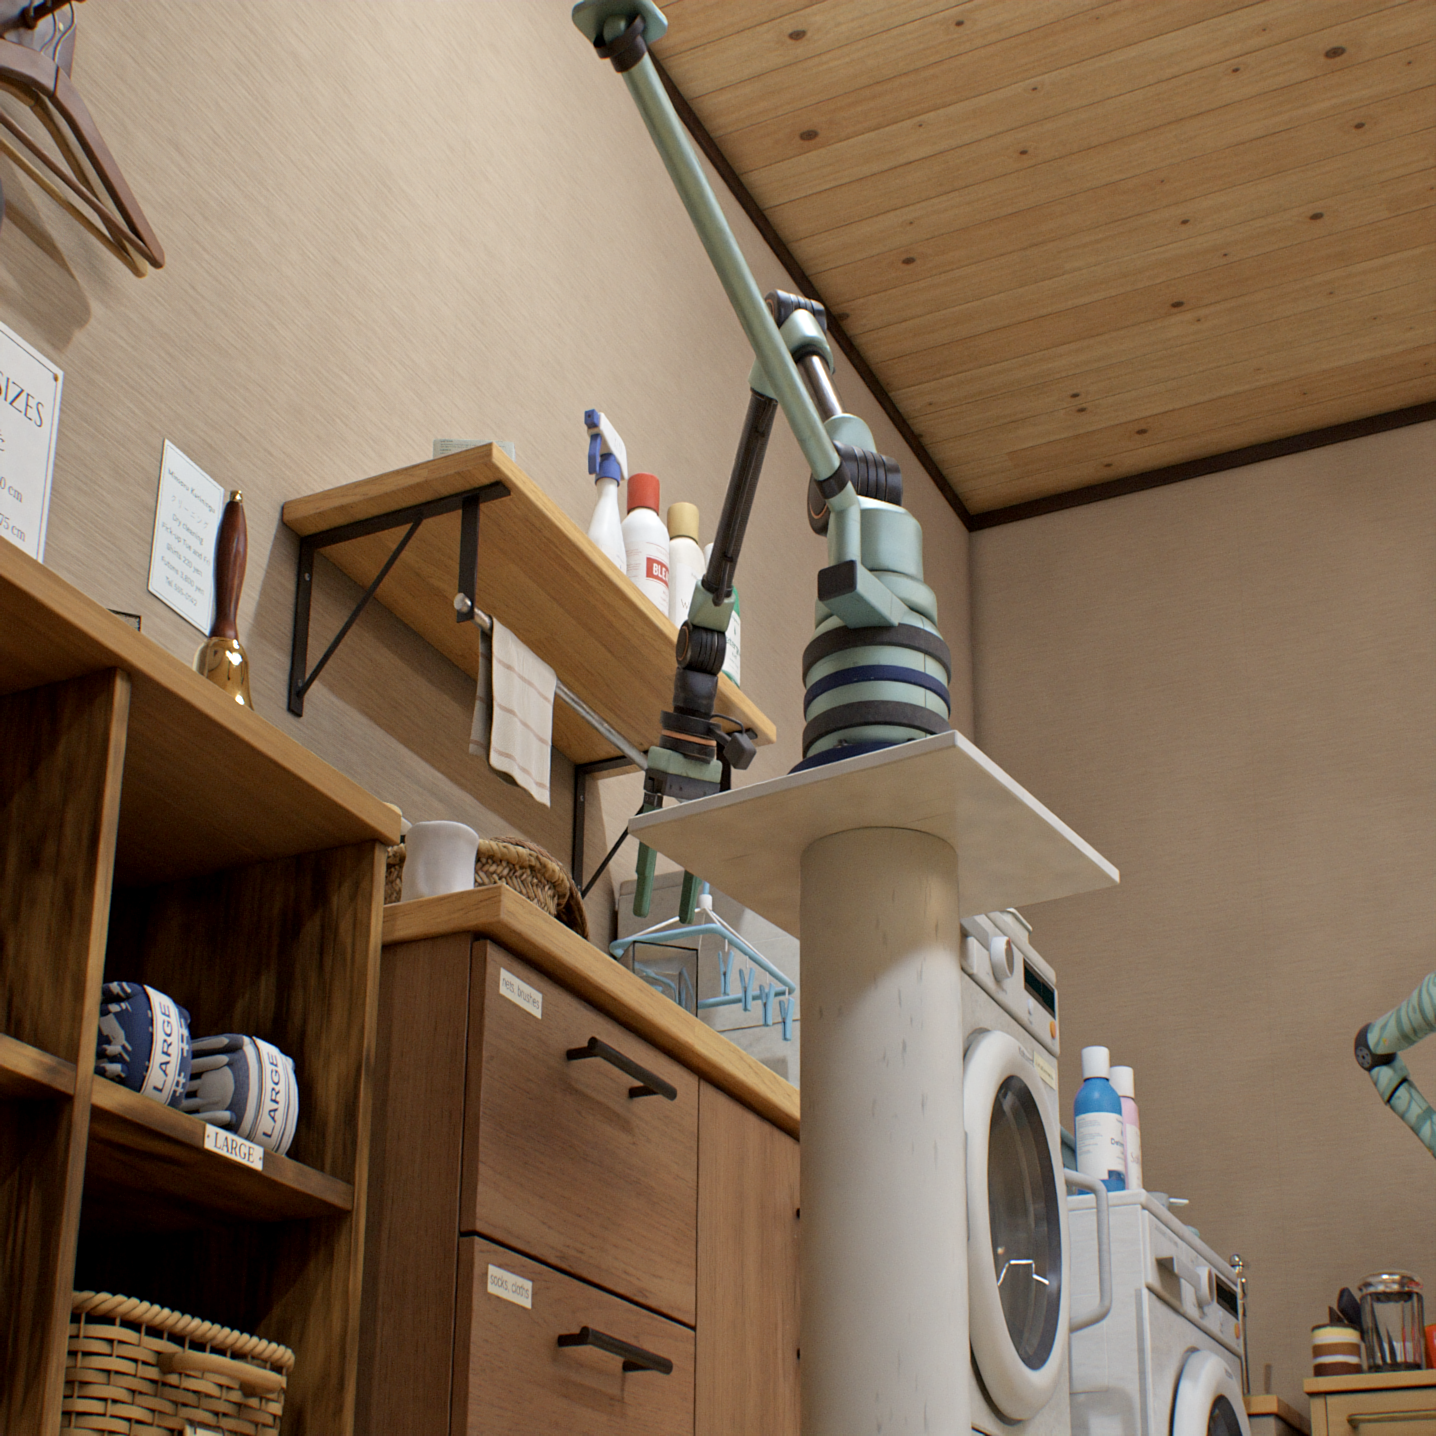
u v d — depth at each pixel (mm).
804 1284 1874
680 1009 2328
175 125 2566
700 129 3948
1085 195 4112
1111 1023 4637
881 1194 1845
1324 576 4691
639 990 2249
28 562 1640
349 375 2834
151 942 2122
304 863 2062
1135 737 4788
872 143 3996
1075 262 4288
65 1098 1638
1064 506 5010
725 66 3829
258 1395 1780
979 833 1951
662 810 1949
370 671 2794
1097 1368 3455
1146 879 4688
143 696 1783
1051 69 3821
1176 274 4315
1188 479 4898
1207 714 4727
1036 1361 3185
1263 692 4683
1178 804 4701
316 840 2038
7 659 1730
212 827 2018
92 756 1722
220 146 2642
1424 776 4477
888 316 4451
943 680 2030
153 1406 1687
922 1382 1804
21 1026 1678
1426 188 4077
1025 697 4935
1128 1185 3678
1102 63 3806
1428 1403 3840
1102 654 4877
